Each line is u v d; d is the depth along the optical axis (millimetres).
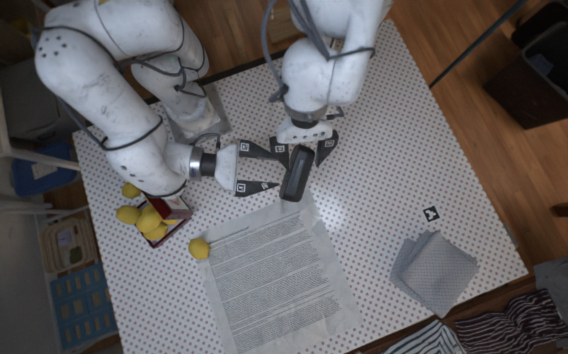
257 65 838
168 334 689
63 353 1409
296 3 310
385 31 851
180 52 399
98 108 320
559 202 1624
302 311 694
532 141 1701
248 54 1852
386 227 733
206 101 724
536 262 1559
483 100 1760
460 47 1838
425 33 1863
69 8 311
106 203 757
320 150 498
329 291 703
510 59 1815
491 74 1796
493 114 1740
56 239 1506
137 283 714
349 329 685
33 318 1382
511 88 1604
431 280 689
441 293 681
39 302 1440
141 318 697
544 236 1587
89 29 312
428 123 789
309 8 303
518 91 1579
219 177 510
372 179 759
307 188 757
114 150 350
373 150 776
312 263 717
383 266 713
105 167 778
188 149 489
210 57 1852
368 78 820
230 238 733
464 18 1882
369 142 781
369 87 814
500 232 726
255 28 1891
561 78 1633
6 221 1423
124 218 670
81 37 295
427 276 692
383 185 755
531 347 773
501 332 791
